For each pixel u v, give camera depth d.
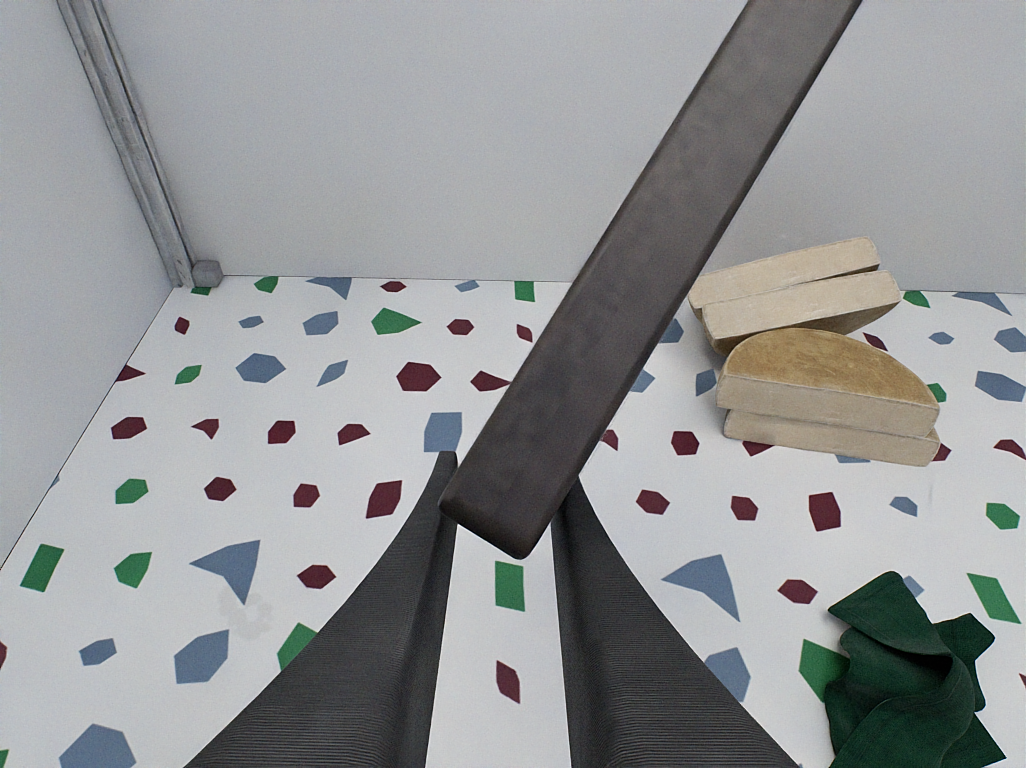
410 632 0.082
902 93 0.501
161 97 0.522
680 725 0.068
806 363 0.471
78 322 0.494
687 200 0.096
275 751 0.064
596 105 0.516
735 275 0.532
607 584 0.092
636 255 0.095
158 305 0.599
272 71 0.507
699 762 0.064
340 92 0.516
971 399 0.526
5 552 0.428
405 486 0.470
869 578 0.421
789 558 0.431
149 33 0.490
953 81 0.493
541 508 0.092
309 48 0.495
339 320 0.592
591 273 0.094
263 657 0.387
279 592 0.415
